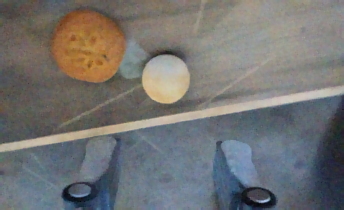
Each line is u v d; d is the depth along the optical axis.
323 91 0.279
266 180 1.650
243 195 0.134
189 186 1.634
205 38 0.244
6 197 1.584
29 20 0.227
